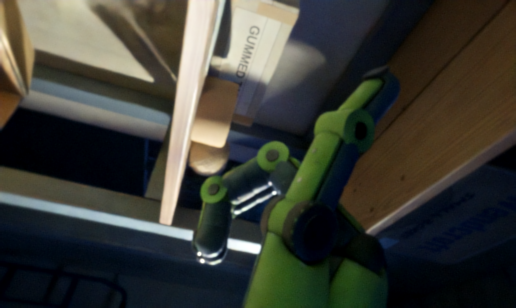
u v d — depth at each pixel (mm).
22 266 1617
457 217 508
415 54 509
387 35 544
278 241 108
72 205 541
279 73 657
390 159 506
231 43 475
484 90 363
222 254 155
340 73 643
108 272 1929
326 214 110
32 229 1434
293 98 707
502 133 328
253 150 841
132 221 566
